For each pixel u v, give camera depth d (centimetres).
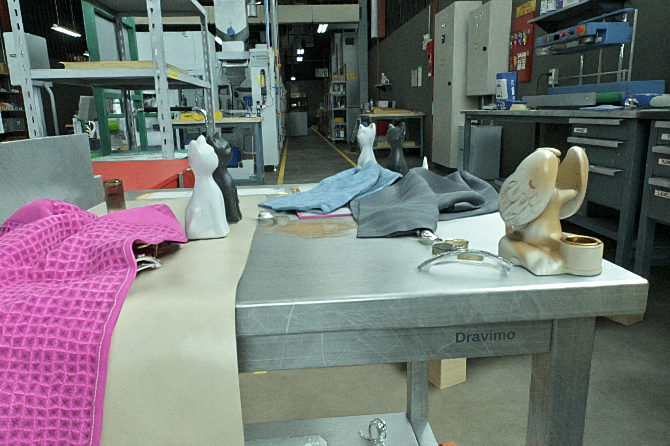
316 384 153.3
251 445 83.6
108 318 35.2
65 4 1452.3
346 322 37.7
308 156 903.8
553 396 43.7
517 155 487.5
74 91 1478.4
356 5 1174.8
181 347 35.1
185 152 269.0
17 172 63.6
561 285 38.7
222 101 1010.8
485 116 380.9
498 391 147.1
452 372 149.7
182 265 45.7
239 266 44.9
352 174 82.7
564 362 43.0
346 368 162.3
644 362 161.2
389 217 57.2
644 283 39.1
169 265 45.8
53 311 35.3
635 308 39.5
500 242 45.2
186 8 291.1
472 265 43.8
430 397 144.9
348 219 63.3
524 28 457.4
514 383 151.0
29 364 33.9
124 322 35.4
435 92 645.9
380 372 159.3
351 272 42.8
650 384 148.6
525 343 42.7
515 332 42.4
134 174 149.9
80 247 41.1
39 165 69.1
